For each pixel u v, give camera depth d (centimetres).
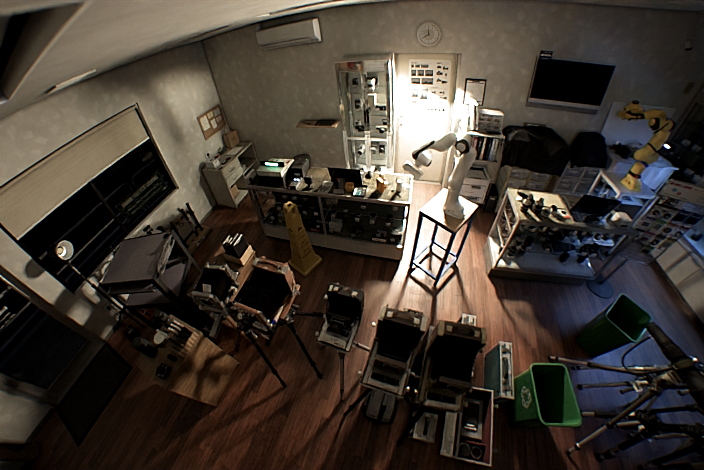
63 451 132.3
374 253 271.4
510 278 216.0
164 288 180.2
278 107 360.1
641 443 79.9
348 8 239.9
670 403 86.5
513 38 190.5
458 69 244.1
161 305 194.6
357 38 258.9
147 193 296.6
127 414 164.7
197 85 339.3
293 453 139.3
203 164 375.6
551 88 193.0
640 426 71.1
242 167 410.1
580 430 100.6
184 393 139.1
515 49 195.8
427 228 298.2
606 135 190.5
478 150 253.0
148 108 270.8
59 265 369.4
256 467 132.6
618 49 145.0
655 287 148.0
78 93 188.7
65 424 151.3
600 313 141.4
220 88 374.2
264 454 140.1
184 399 178.3
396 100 308.3
